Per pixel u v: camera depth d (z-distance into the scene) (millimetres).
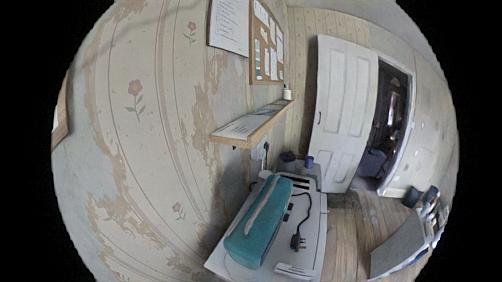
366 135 1170
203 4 149
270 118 418
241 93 447
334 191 1658
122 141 123
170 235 224
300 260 269
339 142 1323
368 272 497
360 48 732
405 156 987
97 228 53
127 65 92
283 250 306
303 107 1472
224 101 364
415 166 889
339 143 1328
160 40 124
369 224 1051
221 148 399
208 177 358
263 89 650
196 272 308
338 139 1311
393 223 867
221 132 331
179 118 230
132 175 145
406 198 978
